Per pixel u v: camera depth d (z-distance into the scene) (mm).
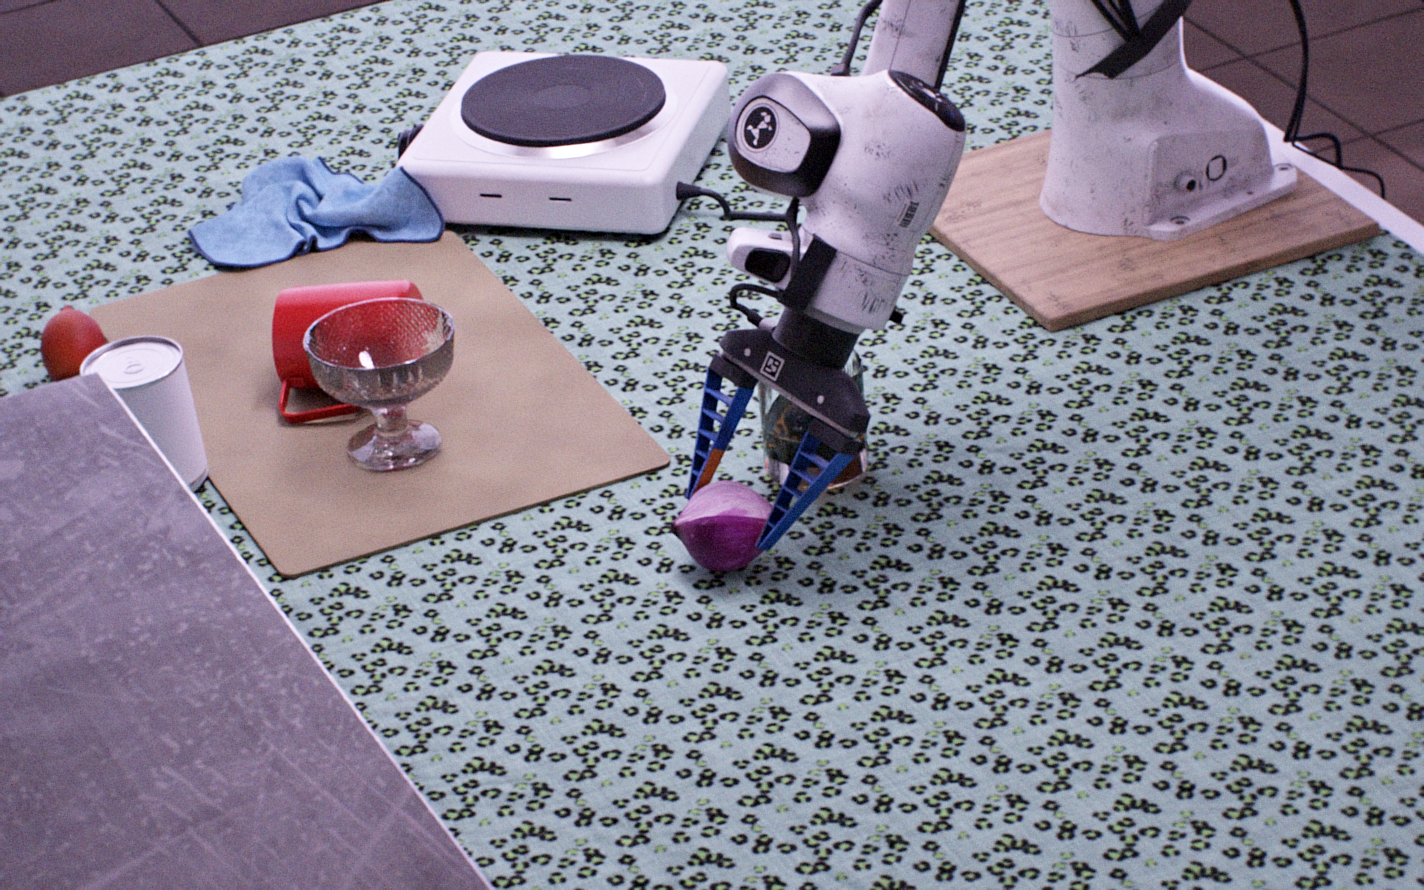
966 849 2719
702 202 3608
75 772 1468
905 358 3324
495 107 3627
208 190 3715
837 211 2961
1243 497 3087
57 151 3817
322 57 3957
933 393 3269
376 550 3119
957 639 2947
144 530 1616
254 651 1530
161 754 1474
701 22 3954
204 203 3692
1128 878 2675
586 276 3501
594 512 3149
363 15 4039
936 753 2821
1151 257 3413
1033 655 2920
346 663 2988
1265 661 2887
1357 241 3434
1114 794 2760
